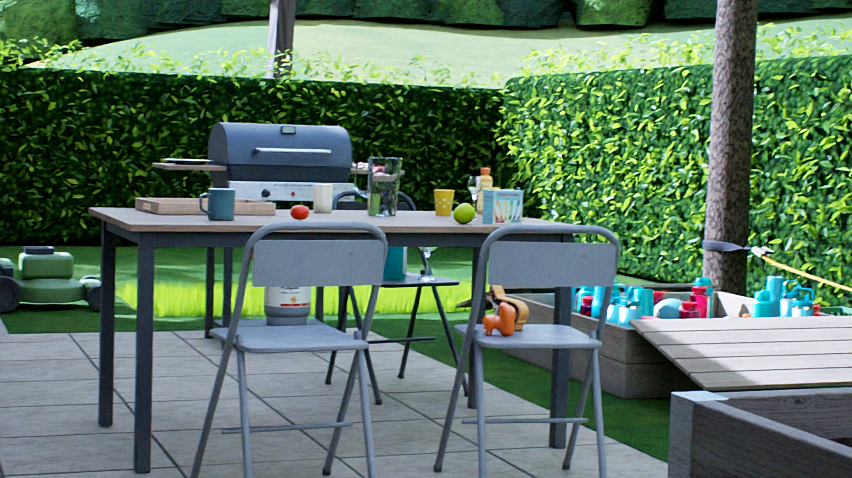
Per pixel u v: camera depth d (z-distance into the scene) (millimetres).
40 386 5430
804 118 8468
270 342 3733
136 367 4108
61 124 11565
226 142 6395
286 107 12182
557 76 11703
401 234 4369
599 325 3997
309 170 6514
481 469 3839
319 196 4855
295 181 6505
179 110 11899
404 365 5837
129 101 11746
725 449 1572
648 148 10215
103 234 4695
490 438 4750
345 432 4774
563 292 4584
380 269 3717
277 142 6471
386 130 12479
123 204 11792
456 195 12853
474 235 4462
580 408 4186
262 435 4686
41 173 11538
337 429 4061
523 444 4674
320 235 4272
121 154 11755
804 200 8427
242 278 3605
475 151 12887
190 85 11917
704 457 1613
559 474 4268
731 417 1562
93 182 11691
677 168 9836
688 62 10234
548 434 4847
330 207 4873
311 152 6441
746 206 7909
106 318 4718
